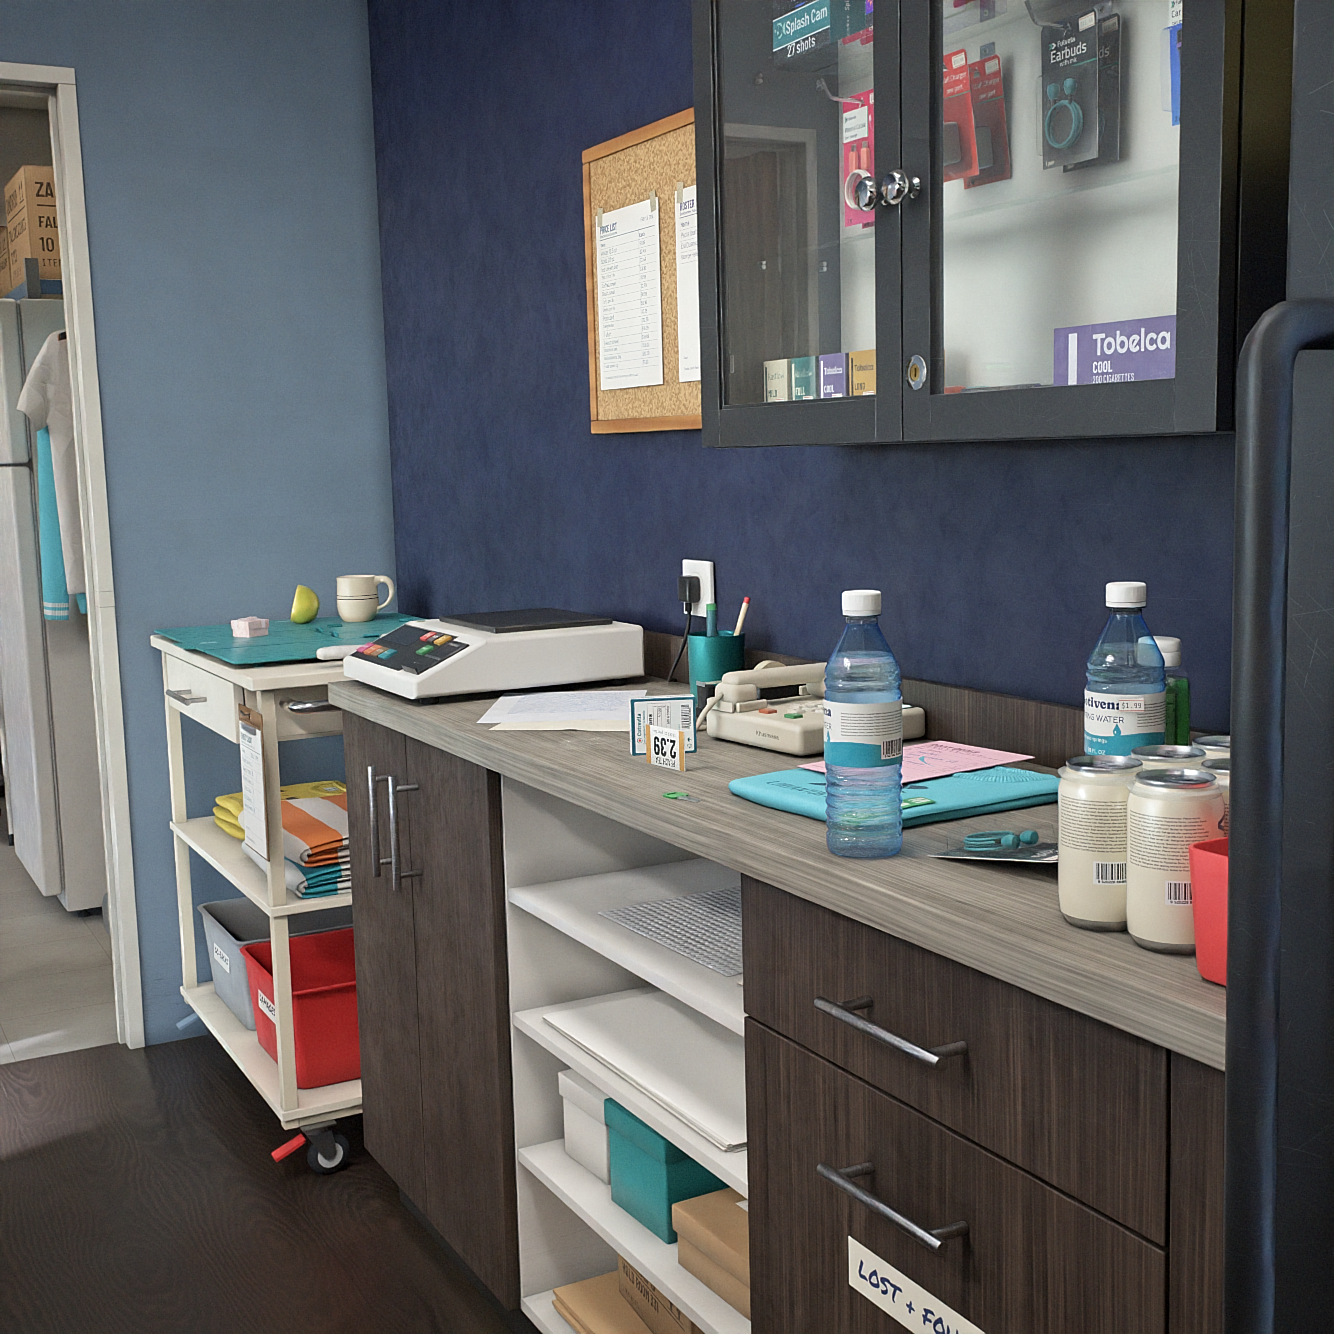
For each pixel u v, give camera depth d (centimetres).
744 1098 187.3
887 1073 139.6
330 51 358.3
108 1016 381.5
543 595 304.9
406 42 342.2
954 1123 131.8
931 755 179.8
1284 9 131.0
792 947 151.4
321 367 364.2
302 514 365.5
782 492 229.5
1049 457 181.0
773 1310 160.4
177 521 353.0
